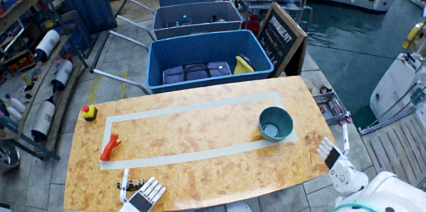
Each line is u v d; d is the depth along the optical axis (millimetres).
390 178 131
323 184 1347
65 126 1743
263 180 675
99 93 2034
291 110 874
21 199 1138
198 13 2021
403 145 1453
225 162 728
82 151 745
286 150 748
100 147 762
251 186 663
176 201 632
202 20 2101
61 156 1515
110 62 2390
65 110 1884
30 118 1806
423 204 72
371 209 75
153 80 1301
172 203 627
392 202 71
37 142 1299
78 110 1882
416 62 1876
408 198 91
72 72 2067
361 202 88
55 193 1266
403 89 1988
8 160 1388
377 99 2660
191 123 841
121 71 2256
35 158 1464
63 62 1892
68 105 1935
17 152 1438
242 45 1642
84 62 2261
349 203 97
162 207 616
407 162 1311
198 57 1663
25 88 1245
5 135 946
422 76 1758
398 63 2016
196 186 669
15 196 1138
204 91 955
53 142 1433
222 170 707
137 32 2857
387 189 119
